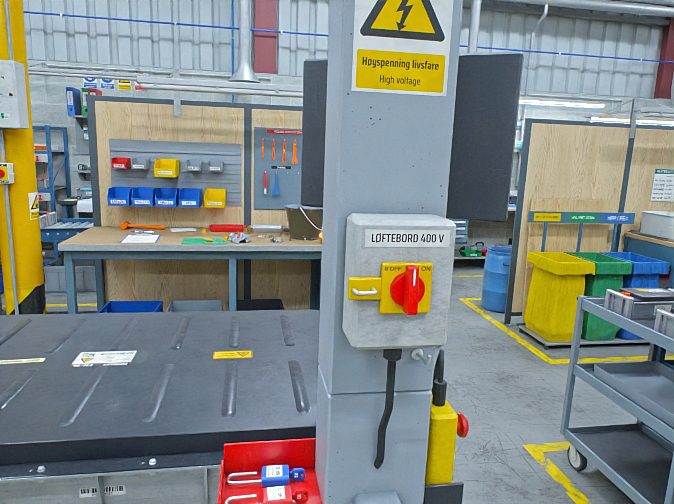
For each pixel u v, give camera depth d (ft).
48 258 19.765
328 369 2.405
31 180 11.086
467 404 10.469
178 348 4.842
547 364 12.664
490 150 2.685
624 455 7.916
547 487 7.917
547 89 24.124
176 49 21.057
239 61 20.134
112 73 18.996
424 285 2.045
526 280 15.134
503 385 11.405
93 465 3.277
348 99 2.140
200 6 20.772
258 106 13.091
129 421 3.544
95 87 20.361
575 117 24.104
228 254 11.367
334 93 2.263
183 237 11.878
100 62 20.557
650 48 24.458
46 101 20.169
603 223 14.874
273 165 13.406
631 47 24.401
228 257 11.381
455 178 2.778
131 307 12.818
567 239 15.187
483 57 2.623
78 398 3.812
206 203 12.612
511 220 24.597
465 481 7.988
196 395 3.949
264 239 12.015
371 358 2.395
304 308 14.385
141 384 4.096
